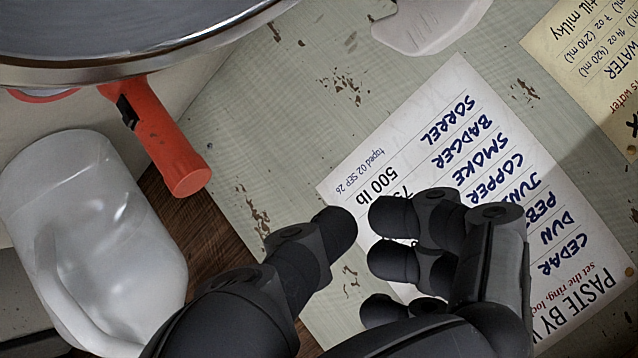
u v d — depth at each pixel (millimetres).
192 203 645
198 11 250
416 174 490
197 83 590
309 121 540
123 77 231
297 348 129
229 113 586
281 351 99
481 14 291
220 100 591
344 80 519
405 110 491
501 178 452
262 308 105
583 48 409
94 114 510
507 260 117
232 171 589
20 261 678
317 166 538
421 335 86
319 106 533
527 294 109
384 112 501
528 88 436
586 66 409
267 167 567
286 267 140
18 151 470
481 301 100
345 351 86
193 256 650
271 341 97
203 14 250
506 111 446
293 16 541
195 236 646
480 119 458
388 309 179
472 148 463
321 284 158
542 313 440
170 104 589
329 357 86
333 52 522
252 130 573
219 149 596
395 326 90
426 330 87
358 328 528
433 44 300
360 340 88
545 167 433
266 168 567
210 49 258
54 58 194
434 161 481
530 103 436
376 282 516
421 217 159
